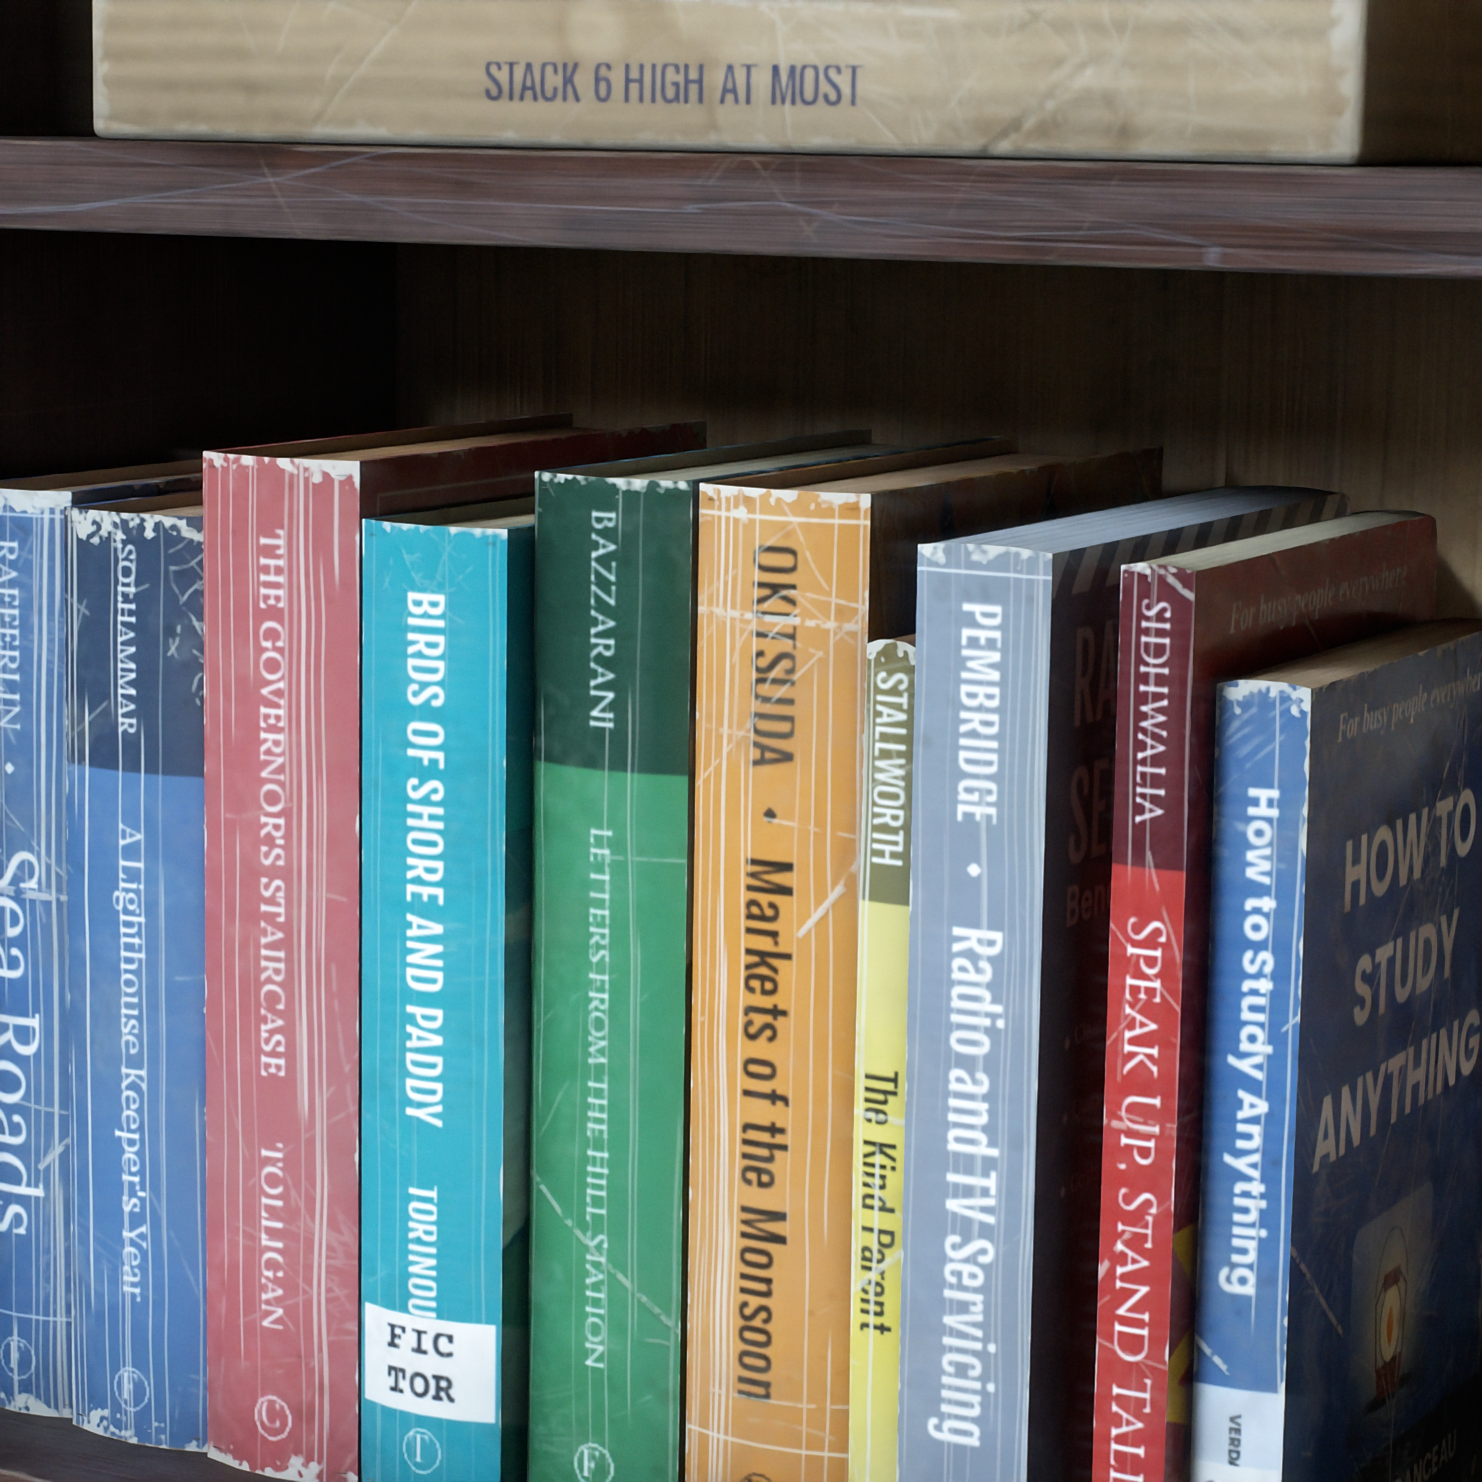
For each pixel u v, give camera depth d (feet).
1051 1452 2.829
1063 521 2.908
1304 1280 2.737
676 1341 2.950
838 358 3.491
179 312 3.411
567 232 2.716
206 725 3.044
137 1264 3.139
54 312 3.264
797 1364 2.897
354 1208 3.036
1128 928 2.688
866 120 2.664
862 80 2.662
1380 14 2.516
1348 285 3.263
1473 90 2.685
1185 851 2.663
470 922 2.943
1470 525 3.240
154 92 2.934
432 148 2.763
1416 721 2.841
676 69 2.726
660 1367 2.956
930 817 2.760
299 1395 3.071
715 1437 2.940
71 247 3.276
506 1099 2.963
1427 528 3.041
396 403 3.714
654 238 2.685
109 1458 3.127
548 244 2.725
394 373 3.708
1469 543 3.242
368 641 2.961
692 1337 2.947
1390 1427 2.929
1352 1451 2.857
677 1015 2.913
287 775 3.000
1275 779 2.661
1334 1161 2.768
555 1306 2.987
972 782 2.739
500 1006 2.948
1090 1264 2.861
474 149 2.747
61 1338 3.213
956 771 2.744
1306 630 2.830
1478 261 2.418
